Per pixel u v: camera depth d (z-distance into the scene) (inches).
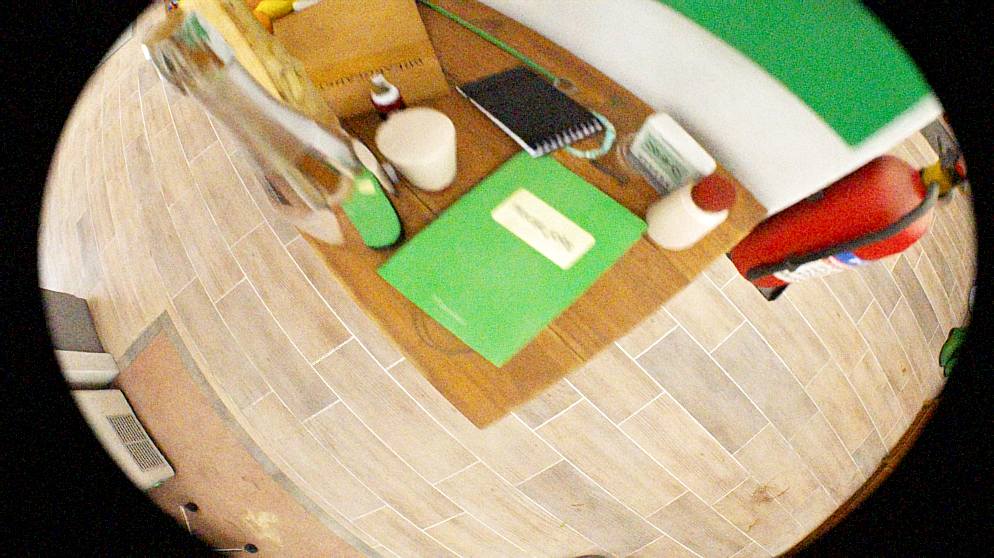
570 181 16.00
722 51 11.49
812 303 49.38
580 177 16.05
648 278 15.54
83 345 41.19
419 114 12.61
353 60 18.39
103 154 58.08
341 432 45.29
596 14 14.68
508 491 43.32
